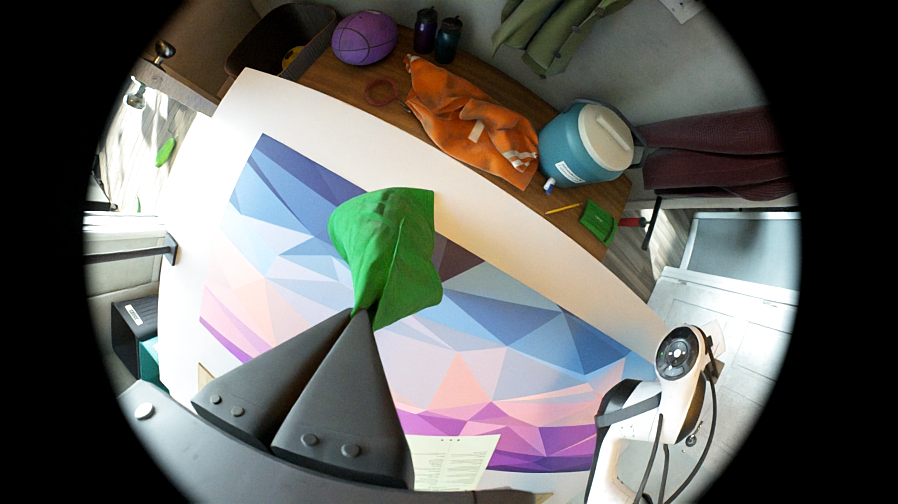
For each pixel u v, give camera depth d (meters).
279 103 0.367
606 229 0.835
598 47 0.416
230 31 0.664
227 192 0.368
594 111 0.518
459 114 0.740
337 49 0.572
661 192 0.594
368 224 0.250
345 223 0.292
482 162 0.772
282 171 0.380
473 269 0.428
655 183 0.545
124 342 0.643
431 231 0.382
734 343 0.569
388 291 0.168
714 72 0.202
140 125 0.856
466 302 0.431
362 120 0.391
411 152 0.405
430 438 0.445
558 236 0.443
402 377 0.429
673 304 1.191
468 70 0.763
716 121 0.254
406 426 0.438
